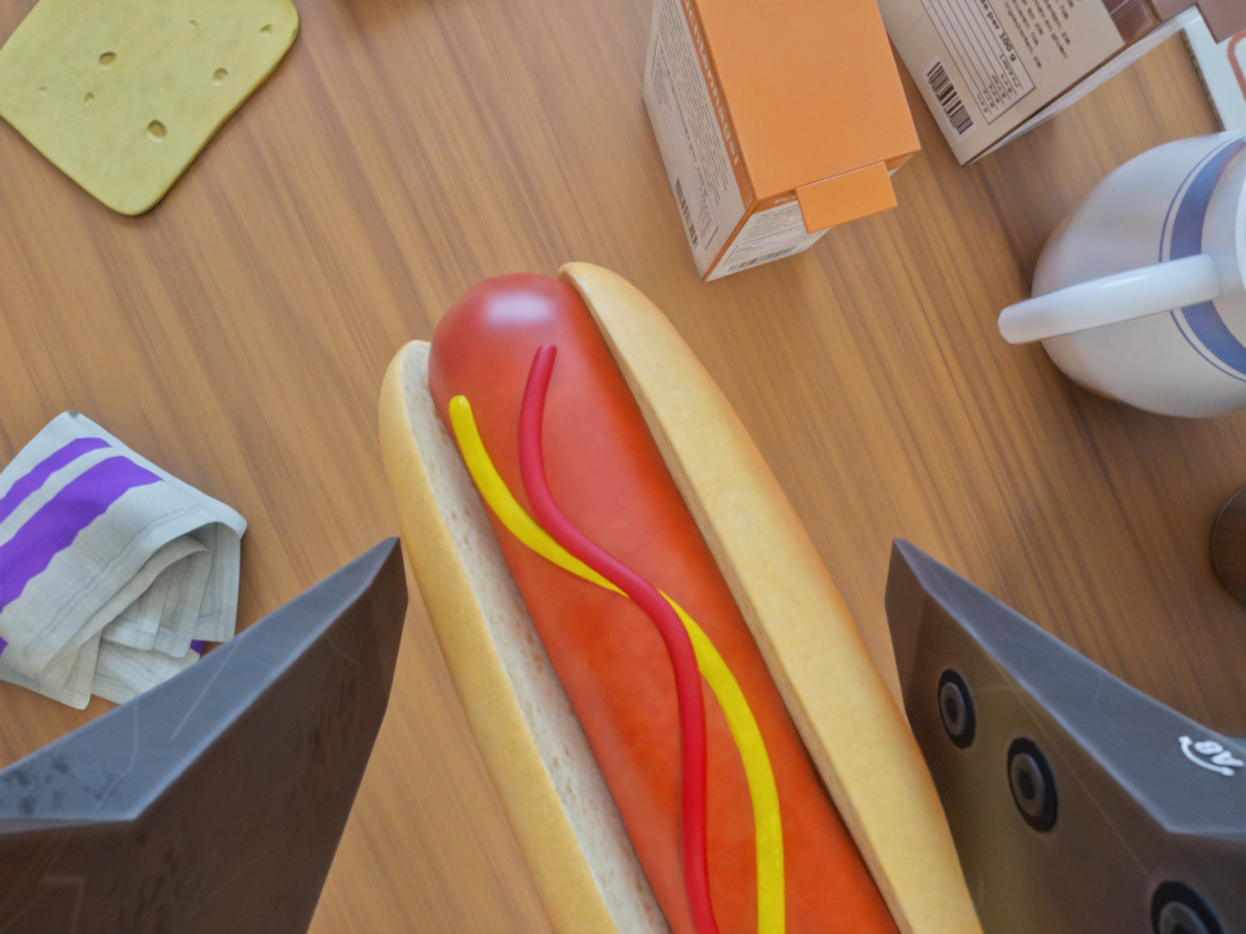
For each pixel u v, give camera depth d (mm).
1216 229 266
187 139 373
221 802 83
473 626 111
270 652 95
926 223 383
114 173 372
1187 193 288
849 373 384
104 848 68
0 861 59
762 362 383
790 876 102
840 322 383
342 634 104
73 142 372
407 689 383
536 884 110
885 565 386
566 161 379
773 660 109
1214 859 65
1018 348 385
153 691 89
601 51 378
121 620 368
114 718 84
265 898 92
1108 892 78
